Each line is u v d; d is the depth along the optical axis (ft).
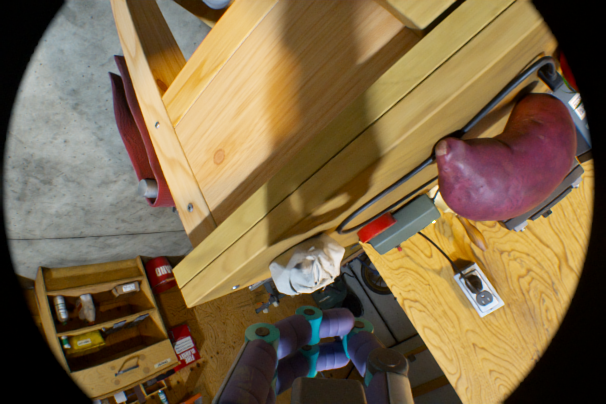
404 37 0.496
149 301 6.337
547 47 0.455
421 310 1.954
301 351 0.400
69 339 4.438
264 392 0.255
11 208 3.158
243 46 0.716
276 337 0.334
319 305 11.988
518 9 0.339
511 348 1.602
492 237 1.755
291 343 0.351
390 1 0.464
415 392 11.597
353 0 0.557
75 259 5.236
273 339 0.329
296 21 0.631
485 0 0.367
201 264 0.640
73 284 5.157
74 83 2.549
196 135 0.785
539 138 0.527
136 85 1.011
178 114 0.840
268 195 0.553
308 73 0.602
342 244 1.488
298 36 0.624
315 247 0.684
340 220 0.760
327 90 0.574
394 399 0.261
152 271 7.177
